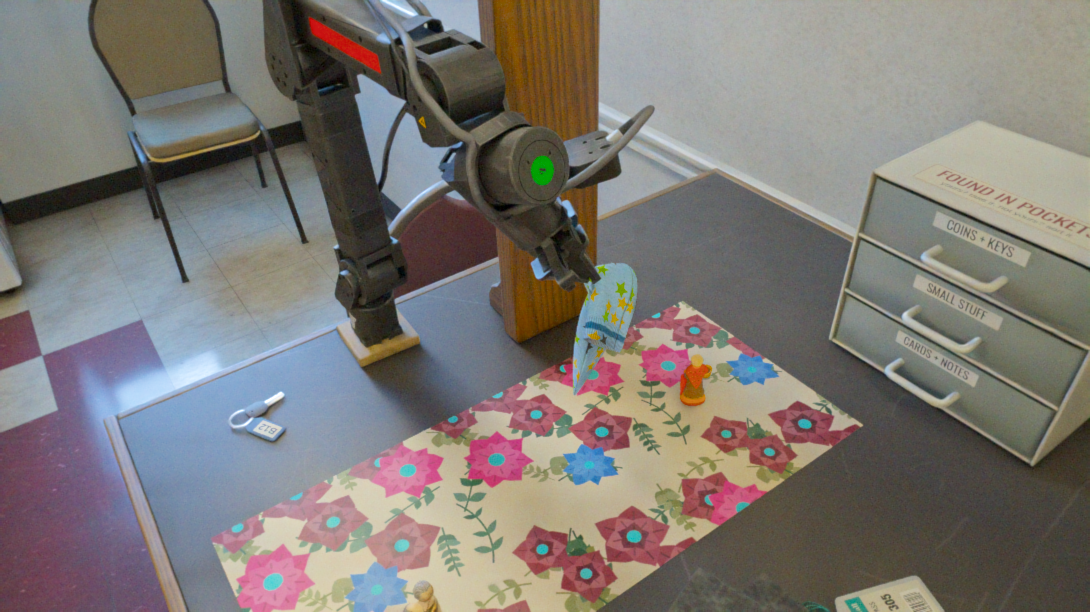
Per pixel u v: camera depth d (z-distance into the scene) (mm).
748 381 961
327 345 1044
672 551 772
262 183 3301
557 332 1050
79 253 2954
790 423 903
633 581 747
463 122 676
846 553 764
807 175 1270
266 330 2544
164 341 2515
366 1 681
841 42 1126
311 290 2714
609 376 977
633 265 1170
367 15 703
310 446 900
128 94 2748
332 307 2631
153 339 2525
